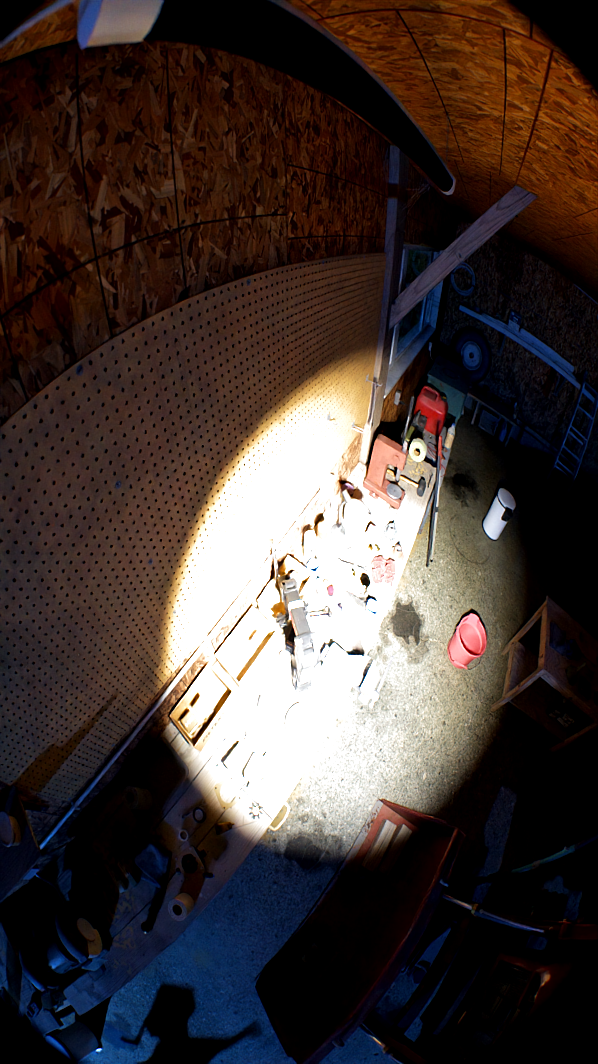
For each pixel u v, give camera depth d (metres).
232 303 0.651
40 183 0.205
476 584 2.385
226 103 0.362
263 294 0.721
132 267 0.430
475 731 1.645
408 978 0.660
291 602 1.078
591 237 0.433
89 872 0.697
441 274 1.164
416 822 1.271
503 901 0.679
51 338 0.357
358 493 1.993
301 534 1.704
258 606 1.472
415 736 1.724
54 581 0.498
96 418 0.480
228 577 1.134
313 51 0.116
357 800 1.527
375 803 1.488
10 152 0.126
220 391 0.744
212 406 0.741
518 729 1.546
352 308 1.170
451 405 2.887
